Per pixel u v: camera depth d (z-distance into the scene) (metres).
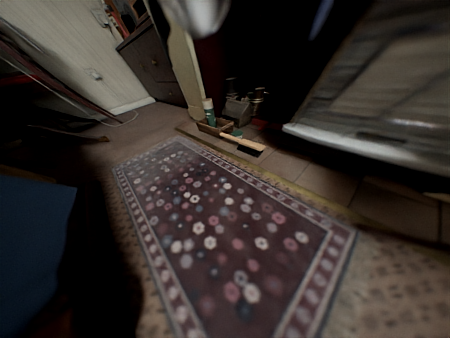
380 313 0.178
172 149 0.591
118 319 0.200
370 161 0.265
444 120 0.173
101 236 0.302
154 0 0.241
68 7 0.724
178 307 0.210
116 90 1.137
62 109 0.996
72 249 0.245
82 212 0.334
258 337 0.177
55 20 0.726
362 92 0.204
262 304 0.198
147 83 1.105
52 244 0.222
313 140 0.285
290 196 0.325
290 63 0.532
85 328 0.177
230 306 0.202
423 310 0.175
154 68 0.802
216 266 0.242
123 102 1.239
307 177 0.360
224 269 0.237
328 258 0.226
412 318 0.171
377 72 0.163
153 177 0.464
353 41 0.174
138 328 0.203
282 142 0.397
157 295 0.228
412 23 0.139
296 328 0.177
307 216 0.283
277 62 0.560
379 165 0.259
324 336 0.171
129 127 0.929
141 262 0.271
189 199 0.367
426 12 0.130
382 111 0.190
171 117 0.948
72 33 0.791
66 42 0.799
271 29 0.473
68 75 0.897
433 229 0.233
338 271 0.212
